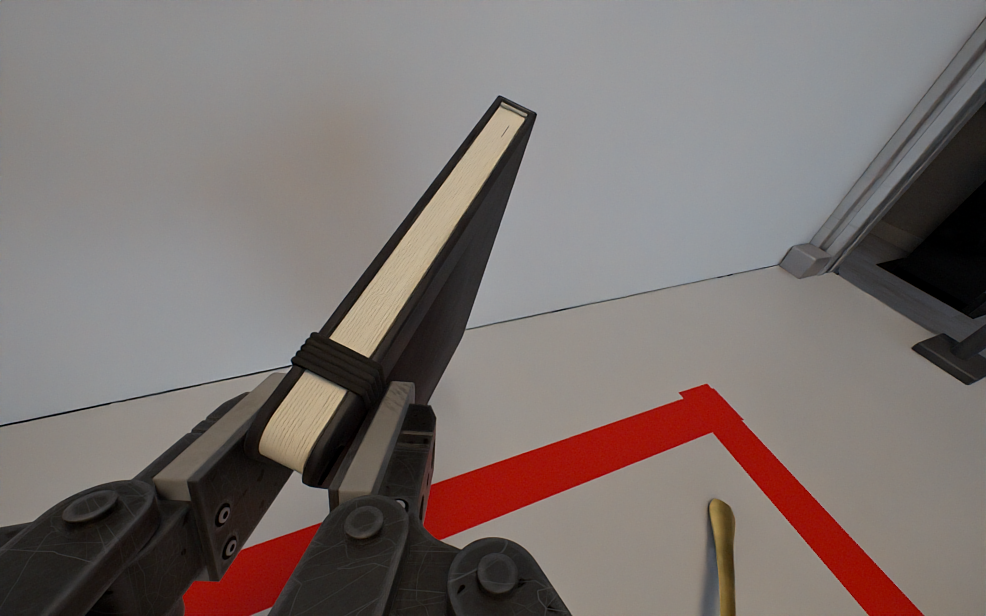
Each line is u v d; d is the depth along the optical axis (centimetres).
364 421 7.5
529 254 37.2
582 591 24.7
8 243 21.4
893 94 41.6
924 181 236.7
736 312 48.4
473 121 26.6
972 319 198.3
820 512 30.2
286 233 26.9
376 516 5.2
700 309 48.0
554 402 35.3
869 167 49.2
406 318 7.8
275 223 26.2
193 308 28.0
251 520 7.3
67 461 27.2
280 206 25.5
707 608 24.7
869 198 49.8
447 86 24.5
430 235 9.0
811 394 39.4
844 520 29.9
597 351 40.7
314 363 6.9
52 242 22.2
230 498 6.6
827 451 34.5
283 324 31.9
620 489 29.9
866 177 49.7
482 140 10.8
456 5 21.8
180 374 31.4
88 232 22.5
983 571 28.2
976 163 216.4
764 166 41.5
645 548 27.0
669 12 26.6
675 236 44.0
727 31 29.2
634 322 44.9
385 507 5.5
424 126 25.6
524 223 34.3
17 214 20.7
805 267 54.7
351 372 7.0
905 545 29.0
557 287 42.1
